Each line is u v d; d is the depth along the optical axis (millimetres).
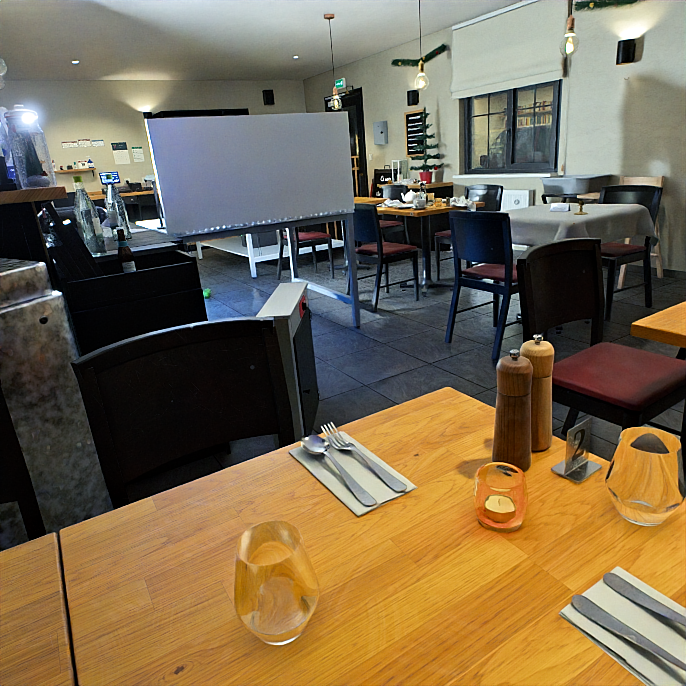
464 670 470
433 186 6245
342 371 3077
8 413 1087
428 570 585
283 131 3144
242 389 1281
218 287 5487
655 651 458
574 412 2144
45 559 651
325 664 486
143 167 7889
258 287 5341
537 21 4881
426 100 6448
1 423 1082
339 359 3264
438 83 6208
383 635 511
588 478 720
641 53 4228
